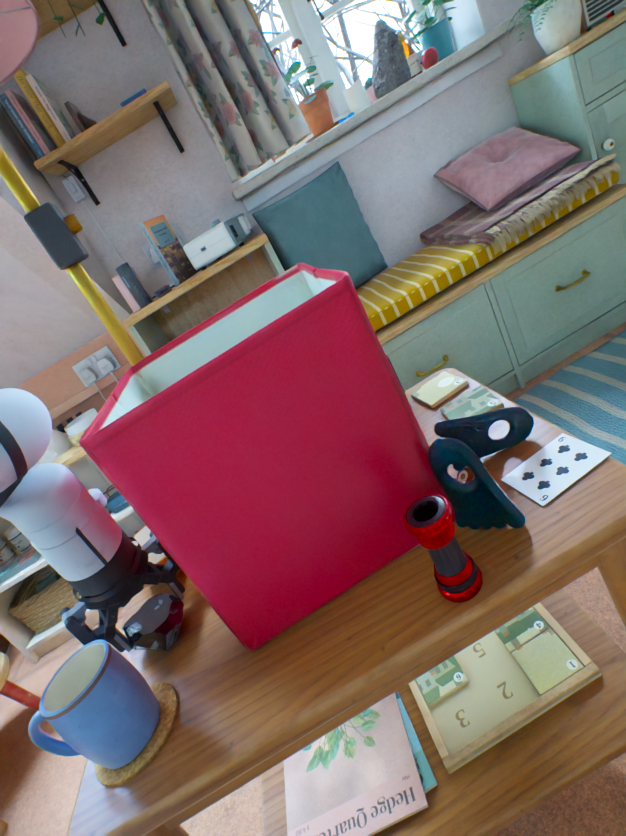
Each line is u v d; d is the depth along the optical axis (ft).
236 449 1.432
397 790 2.117
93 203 5.409
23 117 4.610
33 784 4.158
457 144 5.893
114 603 1.830
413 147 5.815
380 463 1.553
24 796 4.096
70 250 2.589
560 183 4.809
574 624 2.353
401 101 5.585
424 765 2.162
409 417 1.530
